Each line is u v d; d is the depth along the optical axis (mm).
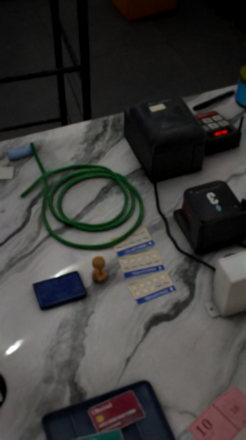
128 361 1128
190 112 1387
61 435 1034
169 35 3456
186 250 1297
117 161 1473
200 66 3265
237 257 1137
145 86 3152
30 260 1279
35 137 1529
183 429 1045
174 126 1355
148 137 1353
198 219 1225
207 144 1456
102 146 1508
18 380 1103
